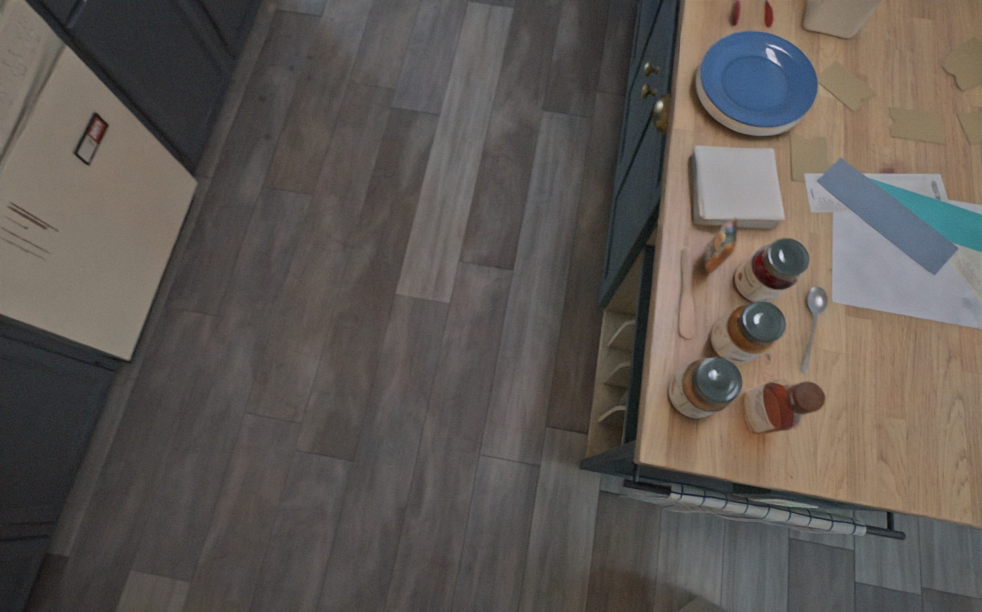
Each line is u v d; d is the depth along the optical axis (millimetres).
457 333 1831
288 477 1695
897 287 902
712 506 1127
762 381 857
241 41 2001
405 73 2140
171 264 1903
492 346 1818
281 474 1698
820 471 817
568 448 1722
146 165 1615
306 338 1825
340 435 1732
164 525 1654
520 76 2136
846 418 840
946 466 820
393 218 1956
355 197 1980
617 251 1598
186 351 1812
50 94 1272
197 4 1766
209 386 1778
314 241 1929
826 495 808
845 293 899
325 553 1631
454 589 1603
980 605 1593
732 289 902
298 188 1990
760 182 924
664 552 1633
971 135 986
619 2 2244
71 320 1443
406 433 1734
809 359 863
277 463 1707
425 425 1742
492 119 2078
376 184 1996
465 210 1965
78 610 1586
